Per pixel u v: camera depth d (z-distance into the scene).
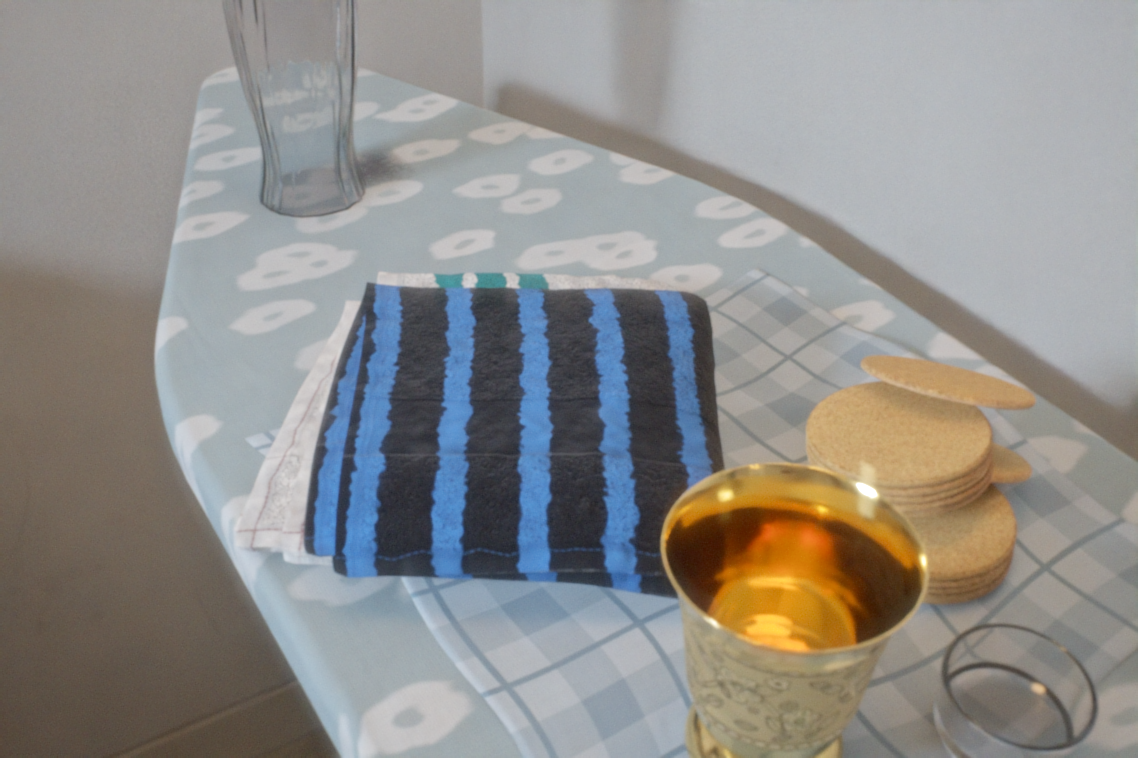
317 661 0.515
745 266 0.755
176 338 0.691
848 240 0.837
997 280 0.735
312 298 0.724
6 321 1.101
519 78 1.164
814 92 0.823
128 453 1.233
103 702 1.377
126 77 1.048
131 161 1.086
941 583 0.525
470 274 0.670
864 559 0.449
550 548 0.515
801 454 0.617
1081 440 0.628
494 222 0.794
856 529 0.449
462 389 0.578
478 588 0.545
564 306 0.631
